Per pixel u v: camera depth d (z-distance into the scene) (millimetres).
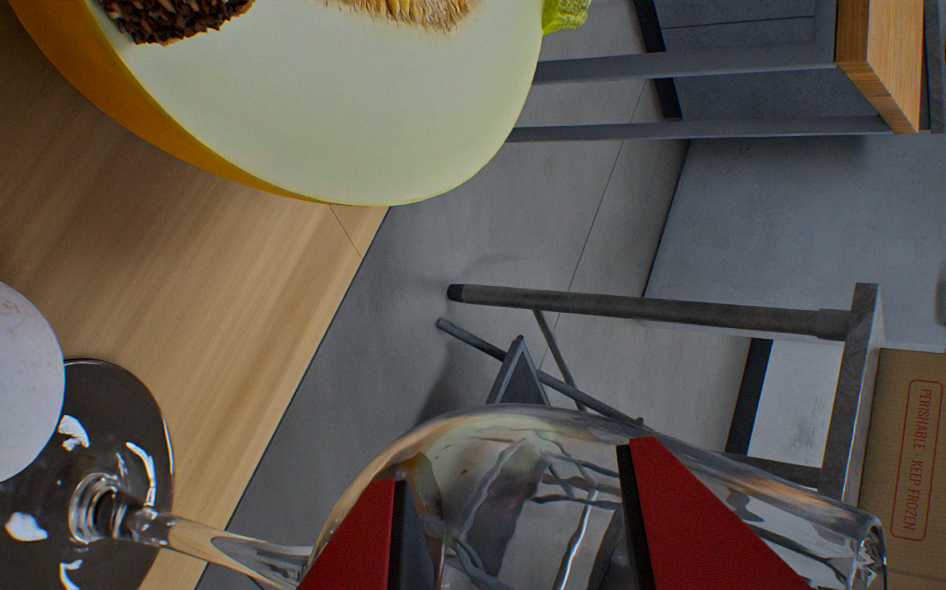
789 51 1023
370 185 251
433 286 2039
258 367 333
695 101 2987
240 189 321
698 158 3359
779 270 2950
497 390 1884
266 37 215
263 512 1626
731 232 3111
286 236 341
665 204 3260
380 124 254
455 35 283
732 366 4100
